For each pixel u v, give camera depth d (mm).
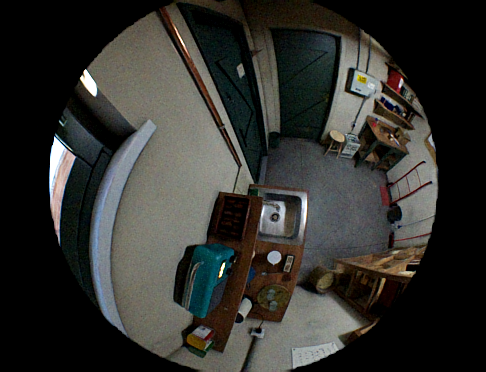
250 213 424
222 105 426
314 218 1472
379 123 873
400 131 522
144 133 147
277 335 261
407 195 531
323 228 1369
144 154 171
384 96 457
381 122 829
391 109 435
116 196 108
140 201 169
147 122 147
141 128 139
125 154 120
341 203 1425
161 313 129
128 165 128
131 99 106
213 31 249
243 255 362
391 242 673
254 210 425
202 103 308
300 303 649
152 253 182
